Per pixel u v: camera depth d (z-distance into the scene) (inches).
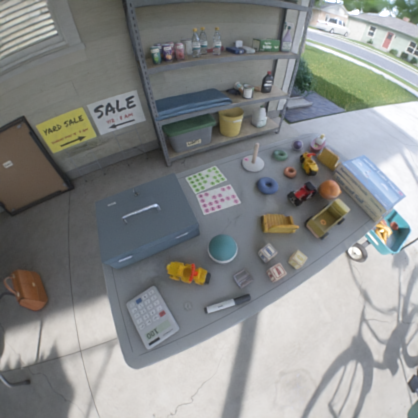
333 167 29.78
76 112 49.95
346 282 45.46
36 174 54.06
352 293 43.55
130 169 70.76
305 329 39.21
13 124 39.94
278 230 21.91
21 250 48.95
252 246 22.31
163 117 53.70
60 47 34.49
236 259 21.35
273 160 31.51
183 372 34.12
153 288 18.80
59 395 27.44
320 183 28.54
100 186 65.60
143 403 29.48
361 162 26.90
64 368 31.58
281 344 37.53
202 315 17.75
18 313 37.39
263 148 33.44
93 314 40.32
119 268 20.16
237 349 37.22
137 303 17.69
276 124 83.91
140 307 17.45
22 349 31.99
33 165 51.62
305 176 29.38
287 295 44.31
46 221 56.08
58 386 28.69
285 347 37.08
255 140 81.98
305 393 30.59
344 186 27.40
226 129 73.67
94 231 54.46
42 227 54.58
